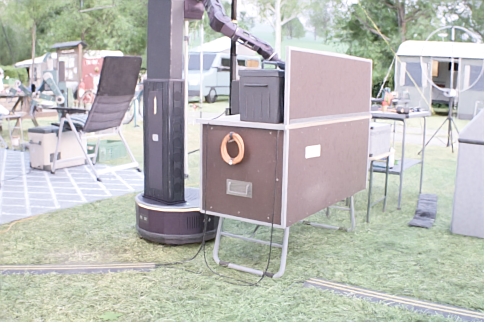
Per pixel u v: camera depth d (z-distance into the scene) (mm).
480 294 2147
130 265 2478
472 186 2965
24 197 3825
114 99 4659
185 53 4546
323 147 2496
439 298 2133
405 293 2192
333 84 2525
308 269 2519
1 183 4326
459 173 3005
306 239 2979
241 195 2334
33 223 3125
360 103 2876
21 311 1905
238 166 2323
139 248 2766
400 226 3258
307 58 2255
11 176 4665
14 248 2657
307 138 2334
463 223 3026
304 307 2079
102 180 4588
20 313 1852
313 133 2382
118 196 3860
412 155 6516
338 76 2569
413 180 4811
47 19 37137
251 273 2442
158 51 2722
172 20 2619
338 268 2515
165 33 2661
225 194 2385
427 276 2384
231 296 2153
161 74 2723
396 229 3157
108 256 2625
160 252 2724
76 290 2139
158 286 2244
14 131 7663
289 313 1977
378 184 4644
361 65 2835
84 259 2557
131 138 7890
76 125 4756
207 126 2359
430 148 7410
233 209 2372
